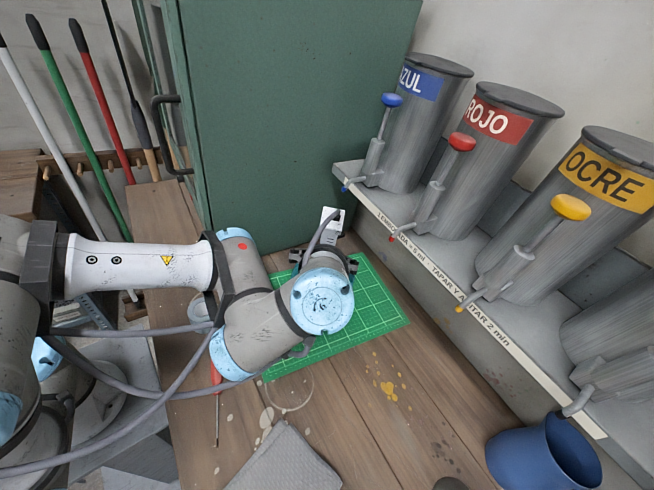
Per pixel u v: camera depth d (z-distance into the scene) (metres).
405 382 0.548
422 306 0.696
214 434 0.430
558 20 0.349
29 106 0.752
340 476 0.424
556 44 0.356
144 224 0.708
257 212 0.582
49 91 0.886
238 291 0.297
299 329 0.268
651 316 0.261
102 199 1.198
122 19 0.865
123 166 0.969
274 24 0.365
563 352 0.335
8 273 0.196
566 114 0.366
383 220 0.479
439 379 0.566
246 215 0.571
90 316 1.157
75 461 0.412
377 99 0.546
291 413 0.472
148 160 0.996
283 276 0.672
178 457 0.403
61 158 0.861
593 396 0.288
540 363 0.317
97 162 0.920
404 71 0.419
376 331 0.613
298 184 0.590
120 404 0.464
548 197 0.308
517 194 0.430
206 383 0.478
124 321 1.359
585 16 0.328
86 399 0.407
